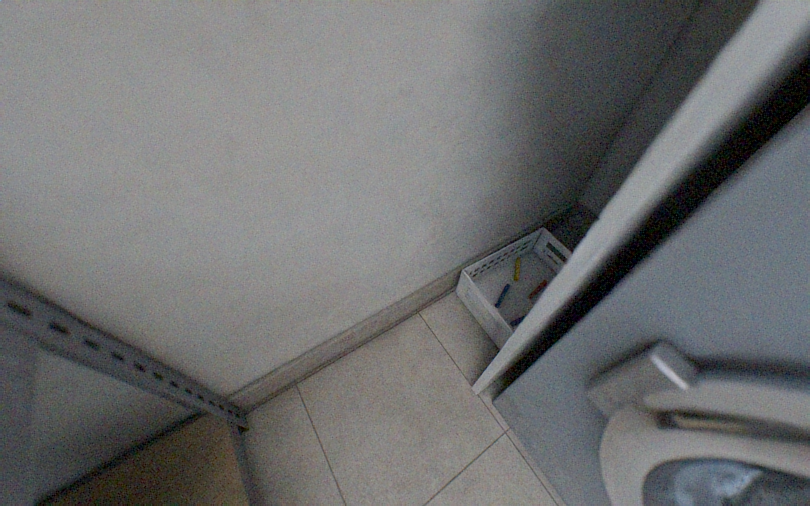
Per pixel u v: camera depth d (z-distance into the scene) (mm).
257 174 325
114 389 416
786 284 193
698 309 241
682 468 286
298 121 311
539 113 549
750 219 194
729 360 245
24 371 234
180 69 232
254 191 336
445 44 347
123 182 260
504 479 602
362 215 465
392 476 595
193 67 235
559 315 513
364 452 617
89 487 488
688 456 255
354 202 437
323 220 426
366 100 339
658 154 213
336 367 718
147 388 427
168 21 212
